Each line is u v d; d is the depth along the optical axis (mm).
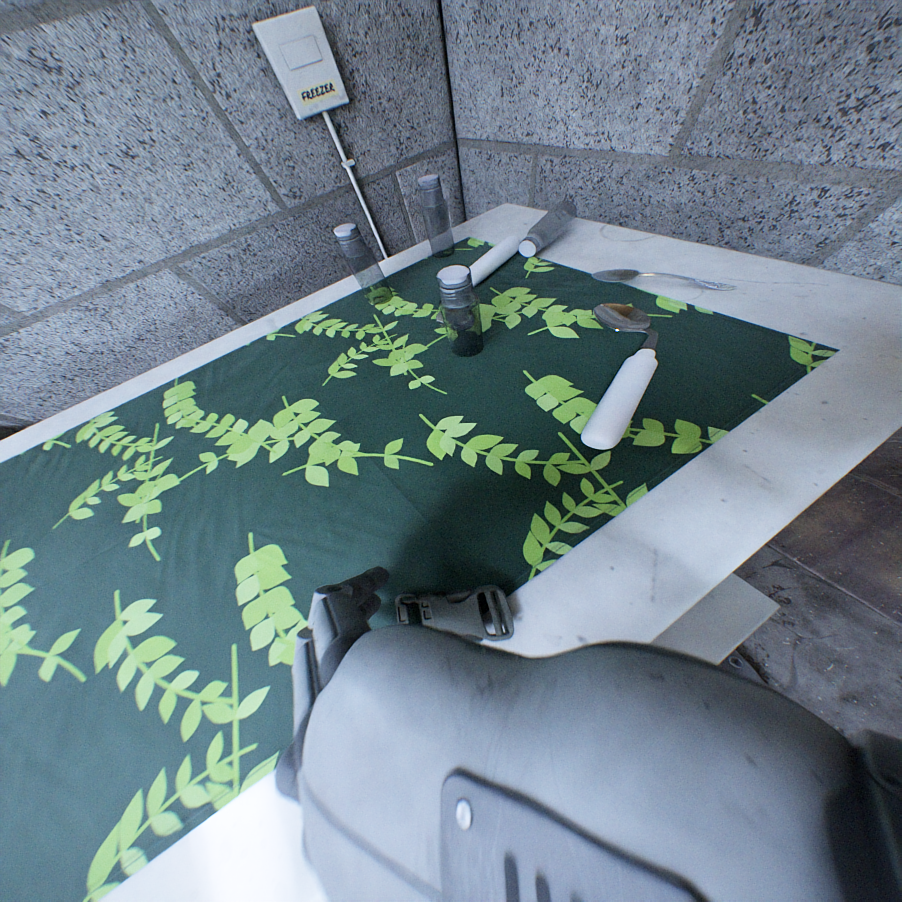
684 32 277
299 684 97
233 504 245
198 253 462
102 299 442
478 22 380
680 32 278
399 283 391
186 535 236
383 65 410
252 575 209
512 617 163
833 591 740
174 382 354
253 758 156
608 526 189
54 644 206
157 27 303
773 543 815
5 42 270
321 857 60
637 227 431
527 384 262
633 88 327
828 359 226
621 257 341
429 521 209
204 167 395
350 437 263
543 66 368
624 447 215
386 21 381
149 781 158
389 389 287
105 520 258
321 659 84
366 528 214
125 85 318
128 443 308
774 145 289
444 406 264
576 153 415
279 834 140
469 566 189
